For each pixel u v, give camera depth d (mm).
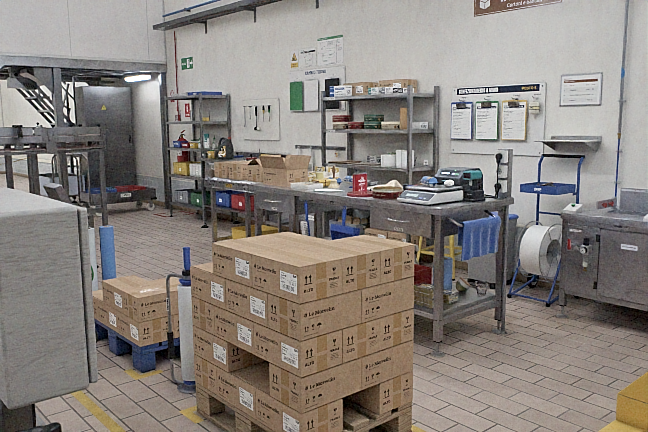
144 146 10485
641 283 3804
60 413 2905
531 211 5047
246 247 2528
